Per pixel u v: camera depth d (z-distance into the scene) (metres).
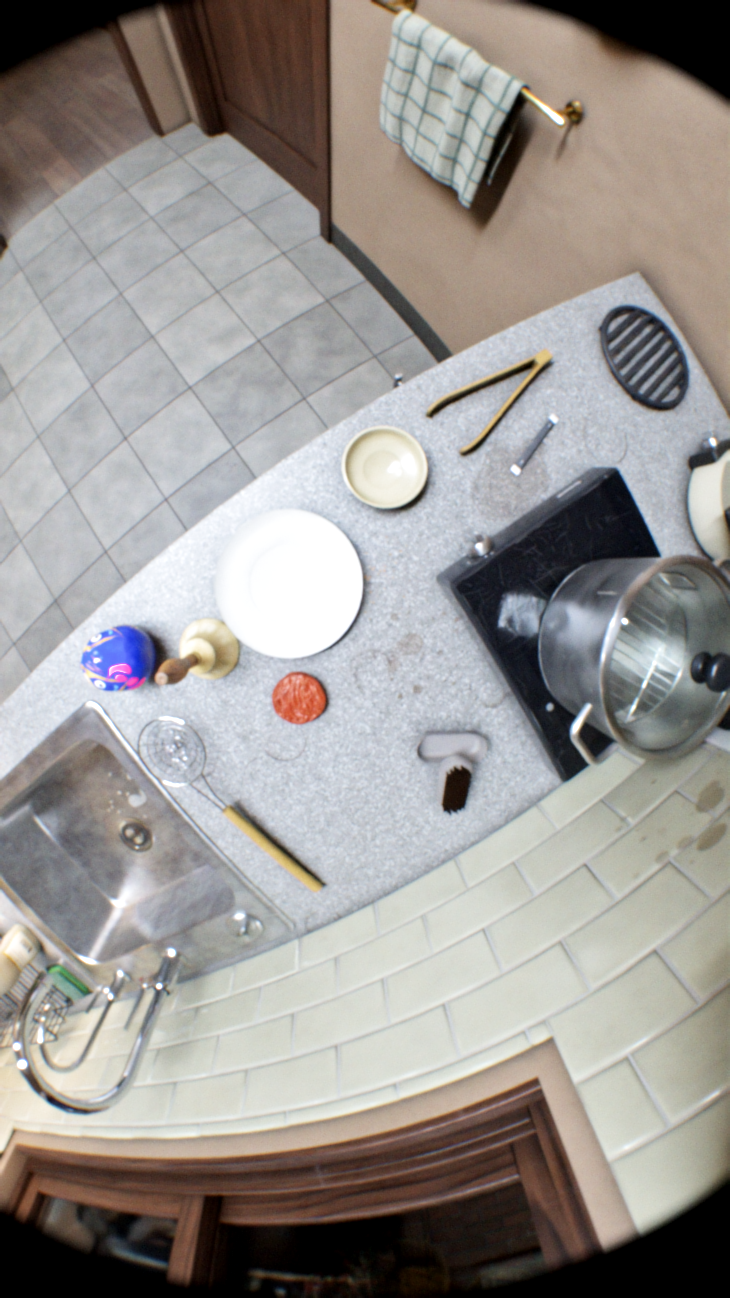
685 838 0.353
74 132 0.979
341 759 0.564
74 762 0.739
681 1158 0.105
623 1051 0.212
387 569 0.525
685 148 0.221
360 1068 0.334
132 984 0.643
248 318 1.244
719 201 0.248
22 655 1.424
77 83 0.876
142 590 0.522
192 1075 0.407
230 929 0.604
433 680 0.549
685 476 0.507
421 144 0.487
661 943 0.277
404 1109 0.272
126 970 0.635
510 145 0.419
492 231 0.639
